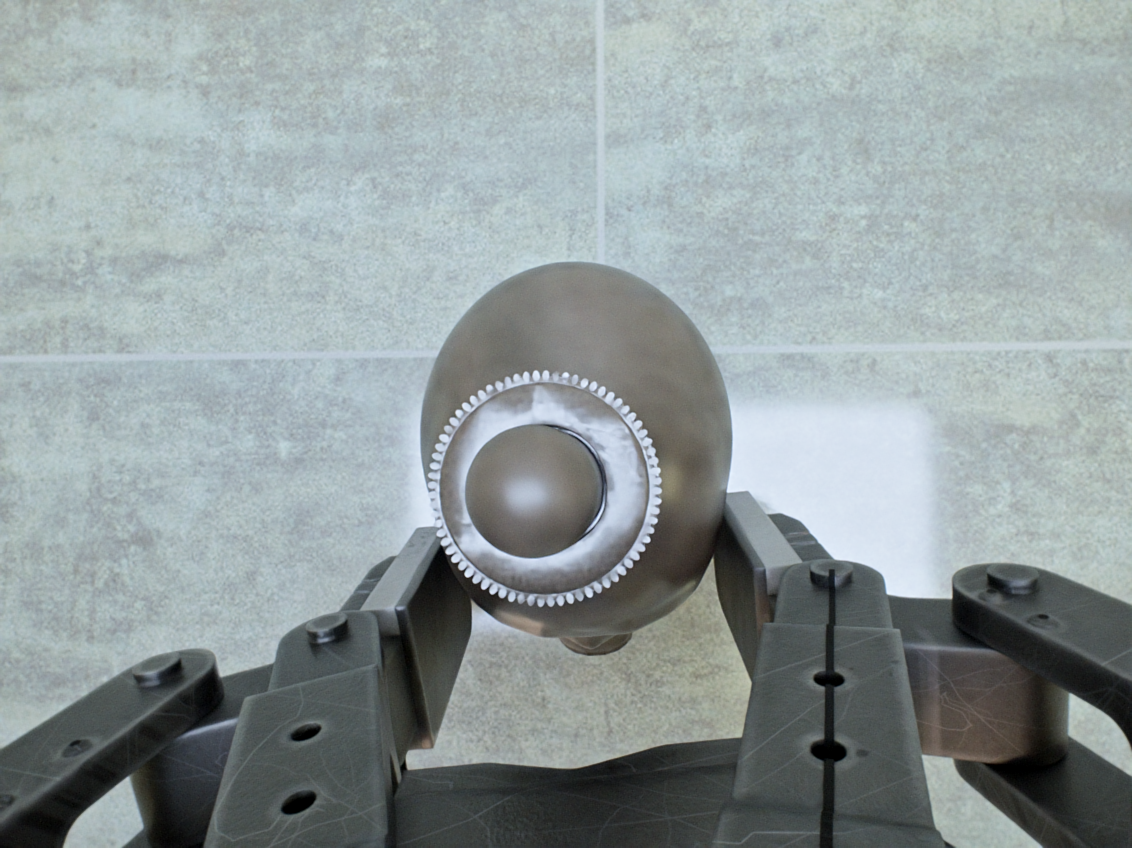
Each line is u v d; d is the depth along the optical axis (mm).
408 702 97
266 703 65
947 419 163
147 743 75
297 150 175
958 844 160
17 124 181
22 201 180
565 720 167
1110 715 63
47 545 176
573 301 109
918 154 166
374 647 83
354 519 172
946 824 160
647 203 169
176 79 178
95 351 177
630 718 166
